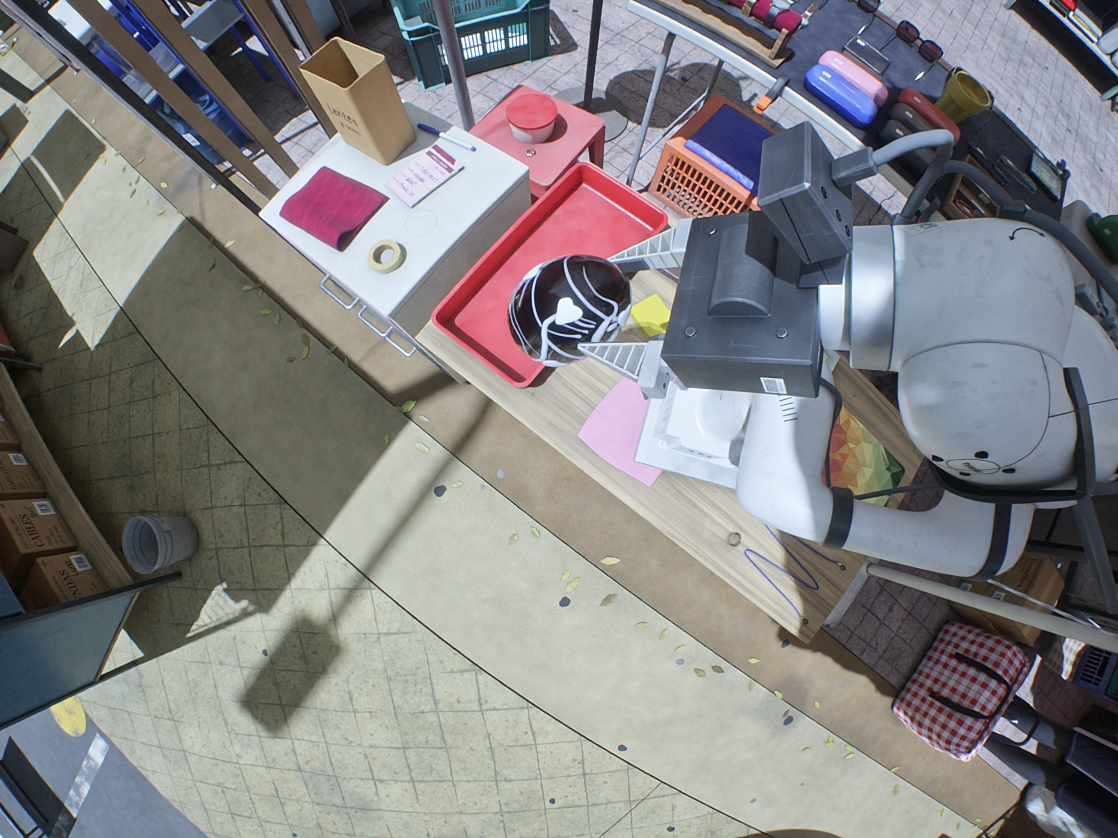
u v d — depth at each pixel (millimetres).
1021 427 110
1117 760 589
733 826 1216
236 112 610
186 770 1228
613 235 656
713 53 660
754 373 206
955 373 126
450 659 1281
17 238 1358
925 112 578
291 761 1243
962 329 126
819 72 579
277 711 1260
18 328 1388
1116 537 869
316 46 632
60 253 1417
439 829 1223
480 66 1420
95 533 1095
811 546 619
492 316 645
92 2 291
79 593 960
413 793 1237
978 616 1137
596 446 632
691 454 603
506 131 955
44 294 1400
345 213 673
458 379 1240
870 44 642
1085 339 129
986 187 121
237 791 1225
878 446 628
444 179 676
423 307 754
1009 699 924
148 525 1193
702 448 539
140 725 1242
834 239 136
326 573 1303
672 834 1218
